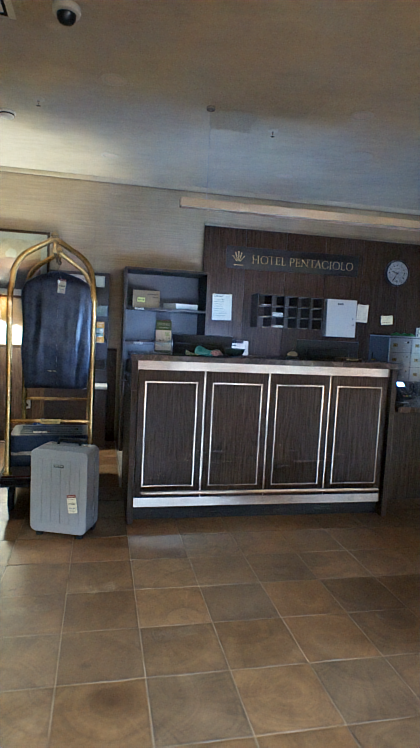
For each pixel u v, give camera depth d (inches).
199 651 81.58
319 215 143.91
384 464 144.75
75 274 209.26
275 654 81.80
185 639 84.50
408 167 177.52
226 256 221.95
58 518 119.91
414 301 242.52
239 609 94.27
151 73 119.70
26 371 158.71
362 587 104.73
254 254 224.16
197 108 137.82
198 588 101.02
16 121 153.63
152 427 131.27
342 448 142.84
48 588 98.18
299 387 138.35
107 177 208.46
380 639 87.24
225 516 139.66
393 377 142.25
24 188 203.59
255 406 136.39
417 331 244.08
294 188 211.33
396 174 185.97
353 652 83.32
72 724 65.64
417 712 70.78
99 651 80.33
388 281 237.21
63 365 160.20
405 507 154.59
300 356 150.87
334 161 175.18
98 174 205.45
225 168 189.16
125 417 149.13
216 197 219.39
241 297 225.25
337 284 233.77
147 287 216.76
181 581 103.42
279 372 136.55
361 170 183.42
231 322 225.47
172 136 159.45
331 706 71.09
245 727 66.59
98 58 114.06
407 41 101.34
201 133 155.71
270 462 138.84
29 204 204.57
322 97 127.56
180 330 221.48
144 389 129.86
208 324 223.47
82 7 95.65
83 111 143.68
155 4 93.62
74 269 210.56
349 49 105.26
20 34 105.92
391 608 97.27
